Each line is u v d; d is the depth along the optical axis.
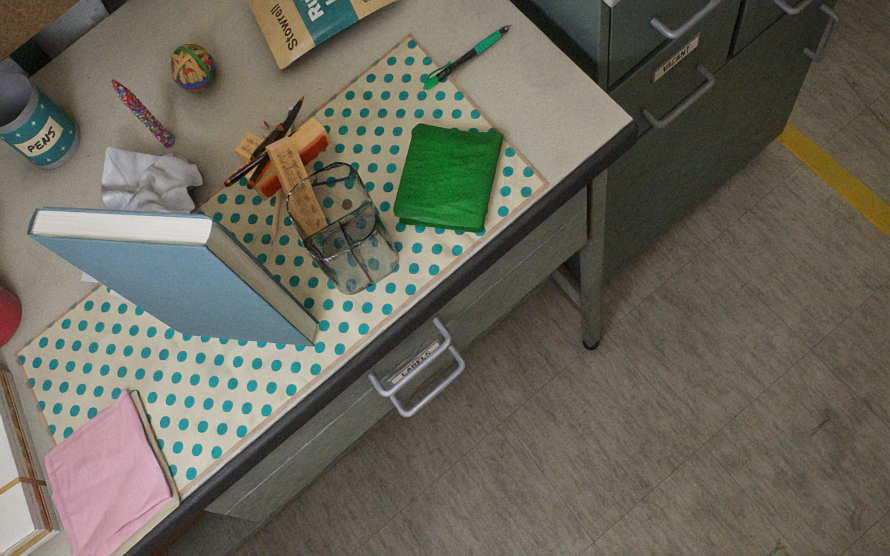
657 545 1.476
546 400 1.623
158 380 0.873
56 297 0.948
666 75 1.068
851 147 1.672
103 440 0.853
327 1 0.971
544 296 1.707
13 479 0.819
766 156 1.709
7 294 0.936
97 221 0.644
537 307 1.702
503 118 0.897
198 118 1.001
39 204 1.008
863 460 1.449
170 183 0.946
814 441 1.480
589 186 0.989
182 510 0.813
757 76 1.301
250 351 0.860
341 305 0.855
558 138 0.871
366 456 1.667
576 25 0.908
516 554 1.527
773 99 1.446
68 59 1.092
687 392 1.565
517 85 0.909
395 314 0.837
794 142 1.705
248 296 0.707
